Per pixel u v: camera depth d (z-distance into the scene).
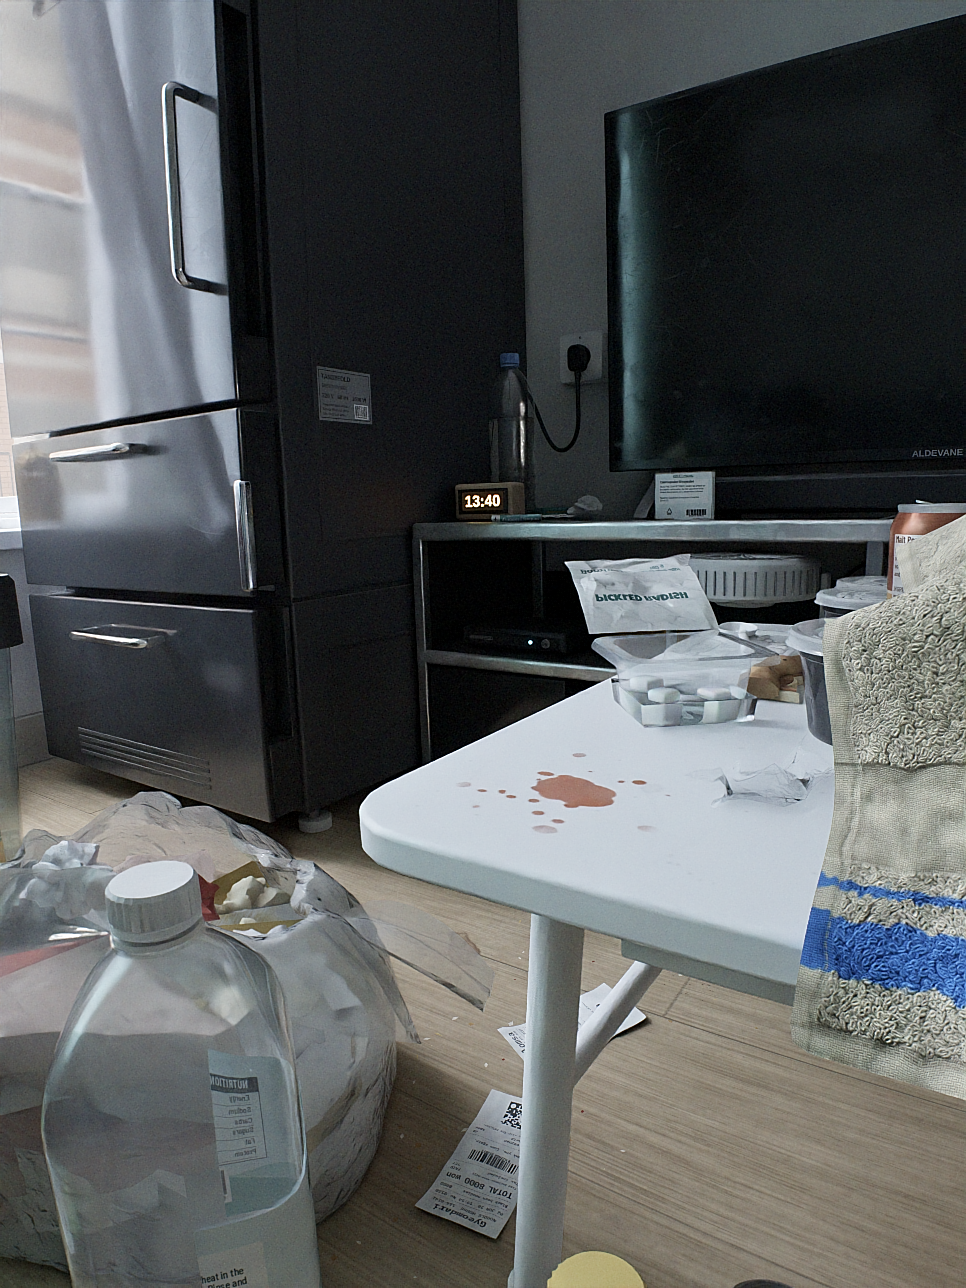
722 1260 0.448
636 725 0.455
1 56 1.108
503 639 1.182
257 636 0.980
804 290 1.079
